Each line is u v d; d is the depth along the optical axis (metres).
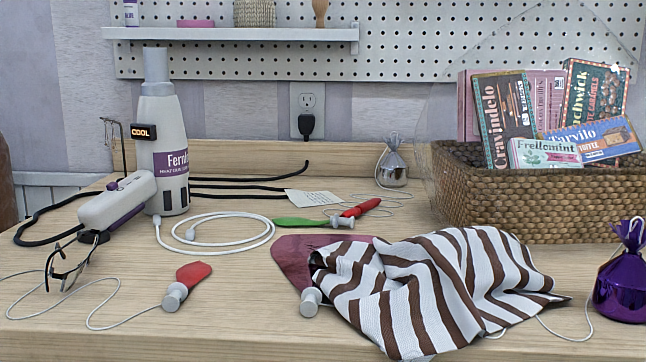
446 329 0.512
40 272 0.649
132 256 0.699
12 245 0.733
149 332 0.520
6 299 0.582
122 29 0.980
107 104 1.130
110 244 0.739
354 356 0.509
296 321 0.541
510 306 0.566
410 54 1.043
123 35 0.982
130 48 1.076
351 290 0.587
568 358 0.495
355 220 0.843
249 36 0.968
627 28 1.005
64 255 0.685
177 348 0.519
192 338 0.516
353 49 1.044
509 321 0.536
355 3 1.026
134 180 0.793
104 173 1.163
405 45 1.039
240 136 1.128
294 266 0.659
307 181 1.070
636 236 0.528
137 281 0.627
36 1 1.086
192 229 0.764
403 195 0.979
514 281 0.579
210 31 0.970
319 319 0.545
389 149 1.084
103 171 1.168
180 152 0.836
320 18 0.987
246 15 0.966
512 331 0.525
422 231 0.797
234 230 0.795
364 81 1.083
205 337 0.515
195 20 0.979
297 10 1.036
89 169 1.169
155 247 0.729
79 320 0.540
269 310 0.563
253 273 0.651
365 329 0.510
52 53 1.111
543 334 0.521
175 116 0.826
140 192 0.797
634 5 0.994
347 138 1.114
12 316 0.547
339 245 0.682
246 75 1.074
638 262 0.539
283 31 0.962
